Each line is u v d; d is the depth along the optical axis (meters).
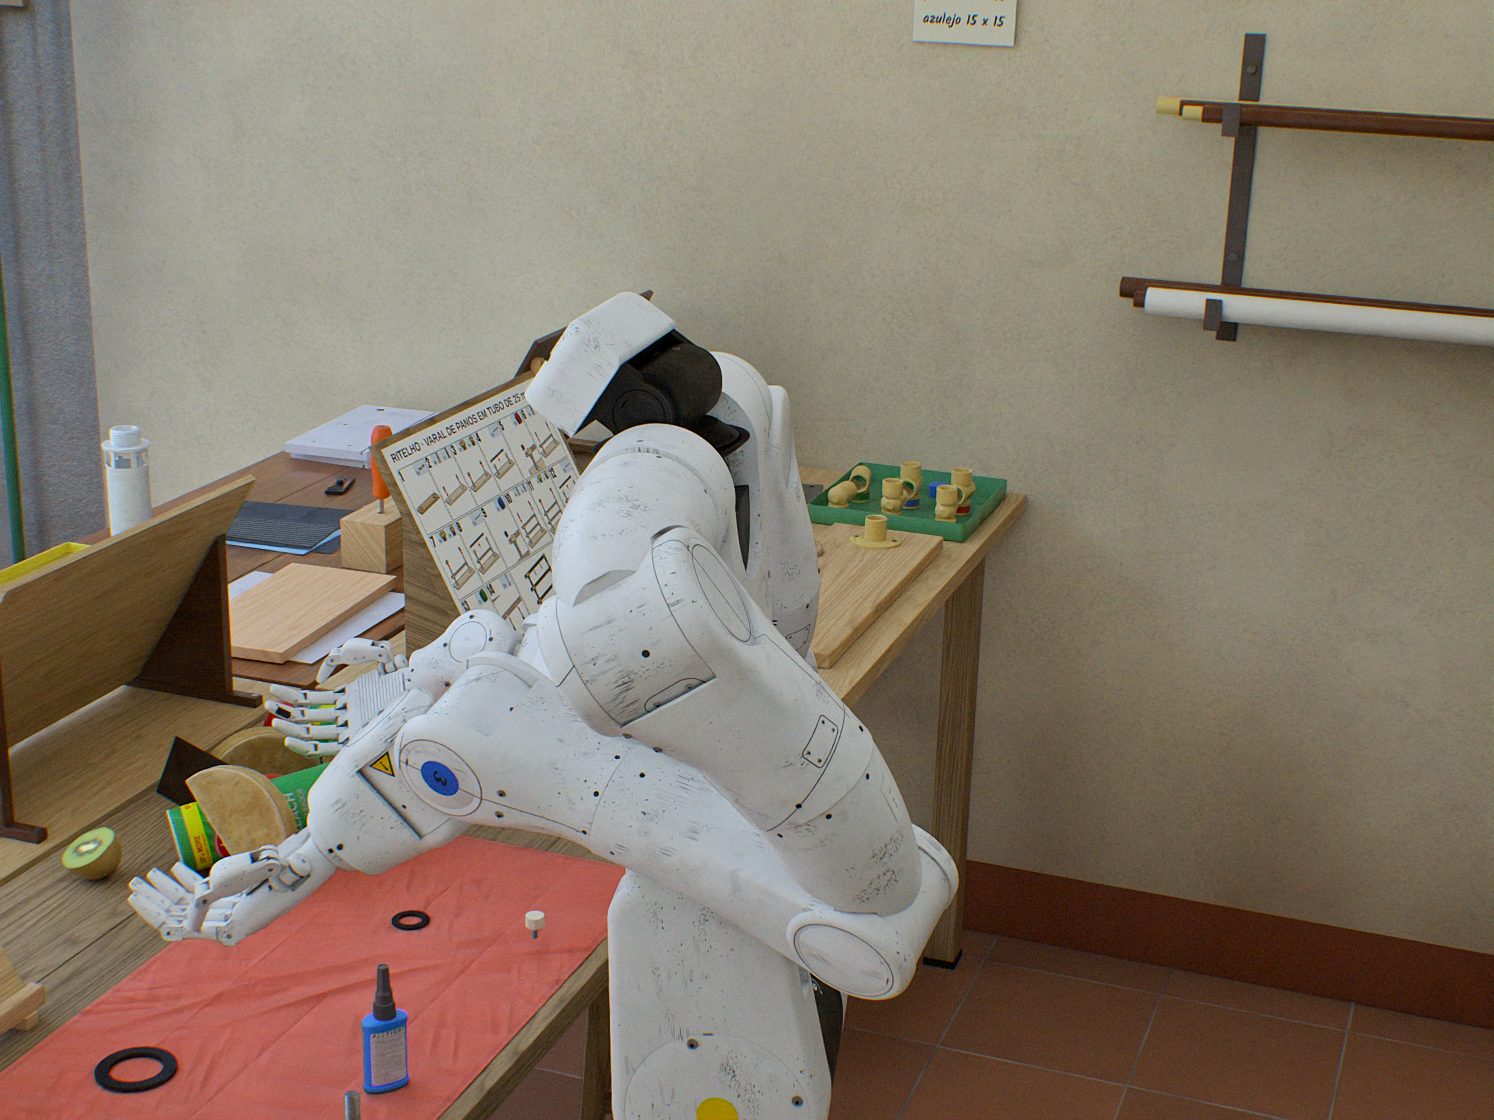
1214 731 3.511
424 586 2.628
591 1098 2.924
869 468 3.537
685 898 1.491
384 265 3.797
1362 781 3.449
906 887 1.362
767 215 3.524
